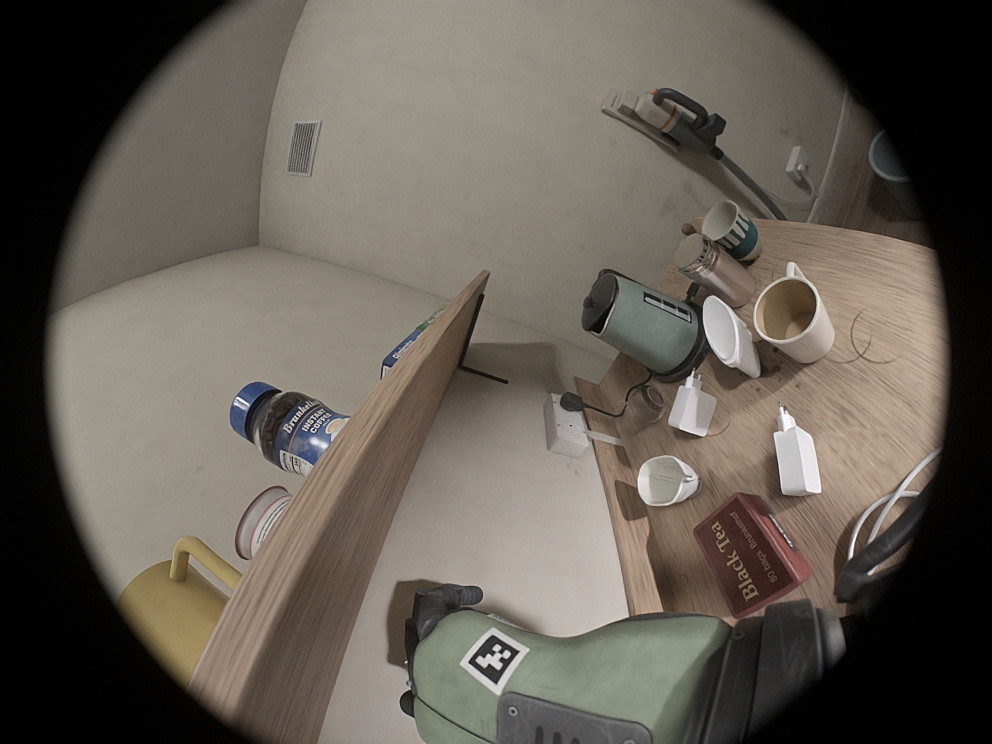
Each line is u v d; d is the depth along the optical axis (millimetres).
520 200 733
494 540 274
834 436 123
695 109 347
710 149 462
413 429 225
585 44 407
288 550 56
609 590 241
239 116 405
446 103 565
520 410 521
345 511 90
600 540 309
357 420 116
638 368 555
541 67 477
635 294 363
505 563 251
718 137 492
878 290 84
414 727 77
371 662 119
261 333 413
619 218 724
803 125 322
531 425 491
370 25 366
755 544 139
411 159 674
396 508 257
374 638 139
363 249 854
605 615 210
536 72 489
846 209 350
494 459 389
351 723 63
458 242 826
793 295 176
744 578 130
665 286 525
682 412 305
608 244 777
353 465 96
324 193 732
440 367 280
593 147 610
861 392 102
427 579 209
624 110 495
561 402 511
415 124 606
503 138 626
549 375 697
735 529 169
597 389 702
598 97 512
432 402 314
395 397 140
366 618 153
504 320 950
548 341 923
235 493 183
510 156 657
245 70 291
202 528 132
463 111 580
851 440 102
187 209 419
